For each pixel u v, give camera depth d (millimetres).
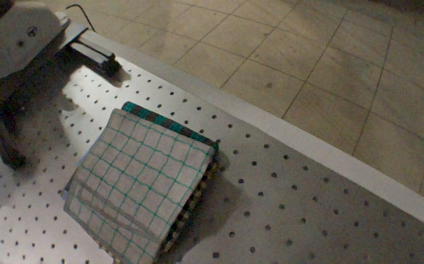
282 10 1762
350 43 1456
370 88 1230
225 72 1457
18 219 256
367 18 1596
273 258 201
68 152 305
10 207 268
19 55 396
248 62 1476
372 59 1350
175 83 347
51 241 236
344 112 1174
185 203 218
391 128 1072
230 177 253
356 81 1273
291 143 267
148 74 364
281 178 243
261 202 233
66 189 267
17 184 288
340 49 1435
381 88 1218
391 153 1002
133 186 231
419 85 1183
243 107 305
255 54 1509
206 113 305
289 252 201
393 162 975
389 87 1212
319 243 200
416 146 989
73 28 436
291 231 212
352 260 184
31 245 234
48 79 413
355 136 1089
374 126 1098
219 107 311
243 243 213
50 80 409
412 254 172
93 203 235
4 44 357
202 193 248
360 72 1305
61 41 416
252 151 266
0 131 316
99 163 252
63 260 225
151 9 2077
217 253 222
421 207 195
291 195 232
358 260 183
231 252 210
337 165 243
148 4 2151
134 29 1922
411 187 889
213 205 239
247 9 1828
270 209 228
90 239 234
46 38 423
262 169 252
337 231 203
